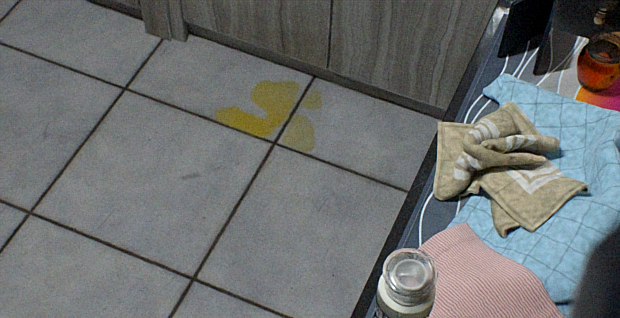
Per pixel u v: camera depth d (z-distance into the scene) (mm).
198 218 2057
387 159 2168
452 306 1004
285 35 2194
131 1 2324
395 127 2227
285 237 2032
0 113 2224
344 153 2176
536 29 1280
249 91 2285
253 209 2075
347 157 2169
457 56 2014
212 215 2063
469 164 1095
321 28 2126
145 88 2283
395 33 2040
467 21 1929
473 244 1061
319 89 2295
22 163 2137
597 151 1096
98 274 1967
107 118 2223
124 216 2056
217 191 2102
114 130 2201
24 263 1979
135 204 2076
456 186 1106
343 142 2196
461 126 1188
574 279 1017
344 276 1977
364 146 2190
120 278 1962
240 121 2226
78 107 2241
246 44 2342
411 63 2088
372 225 2056
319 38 2153
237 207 2079
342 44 2136
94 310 1916
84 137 2186
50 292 1939
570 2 1337
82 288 1946
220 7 2217
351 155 2173
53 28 2398
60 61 2330
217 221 2053
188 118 2229
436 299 1008
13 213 2054
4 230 2027
